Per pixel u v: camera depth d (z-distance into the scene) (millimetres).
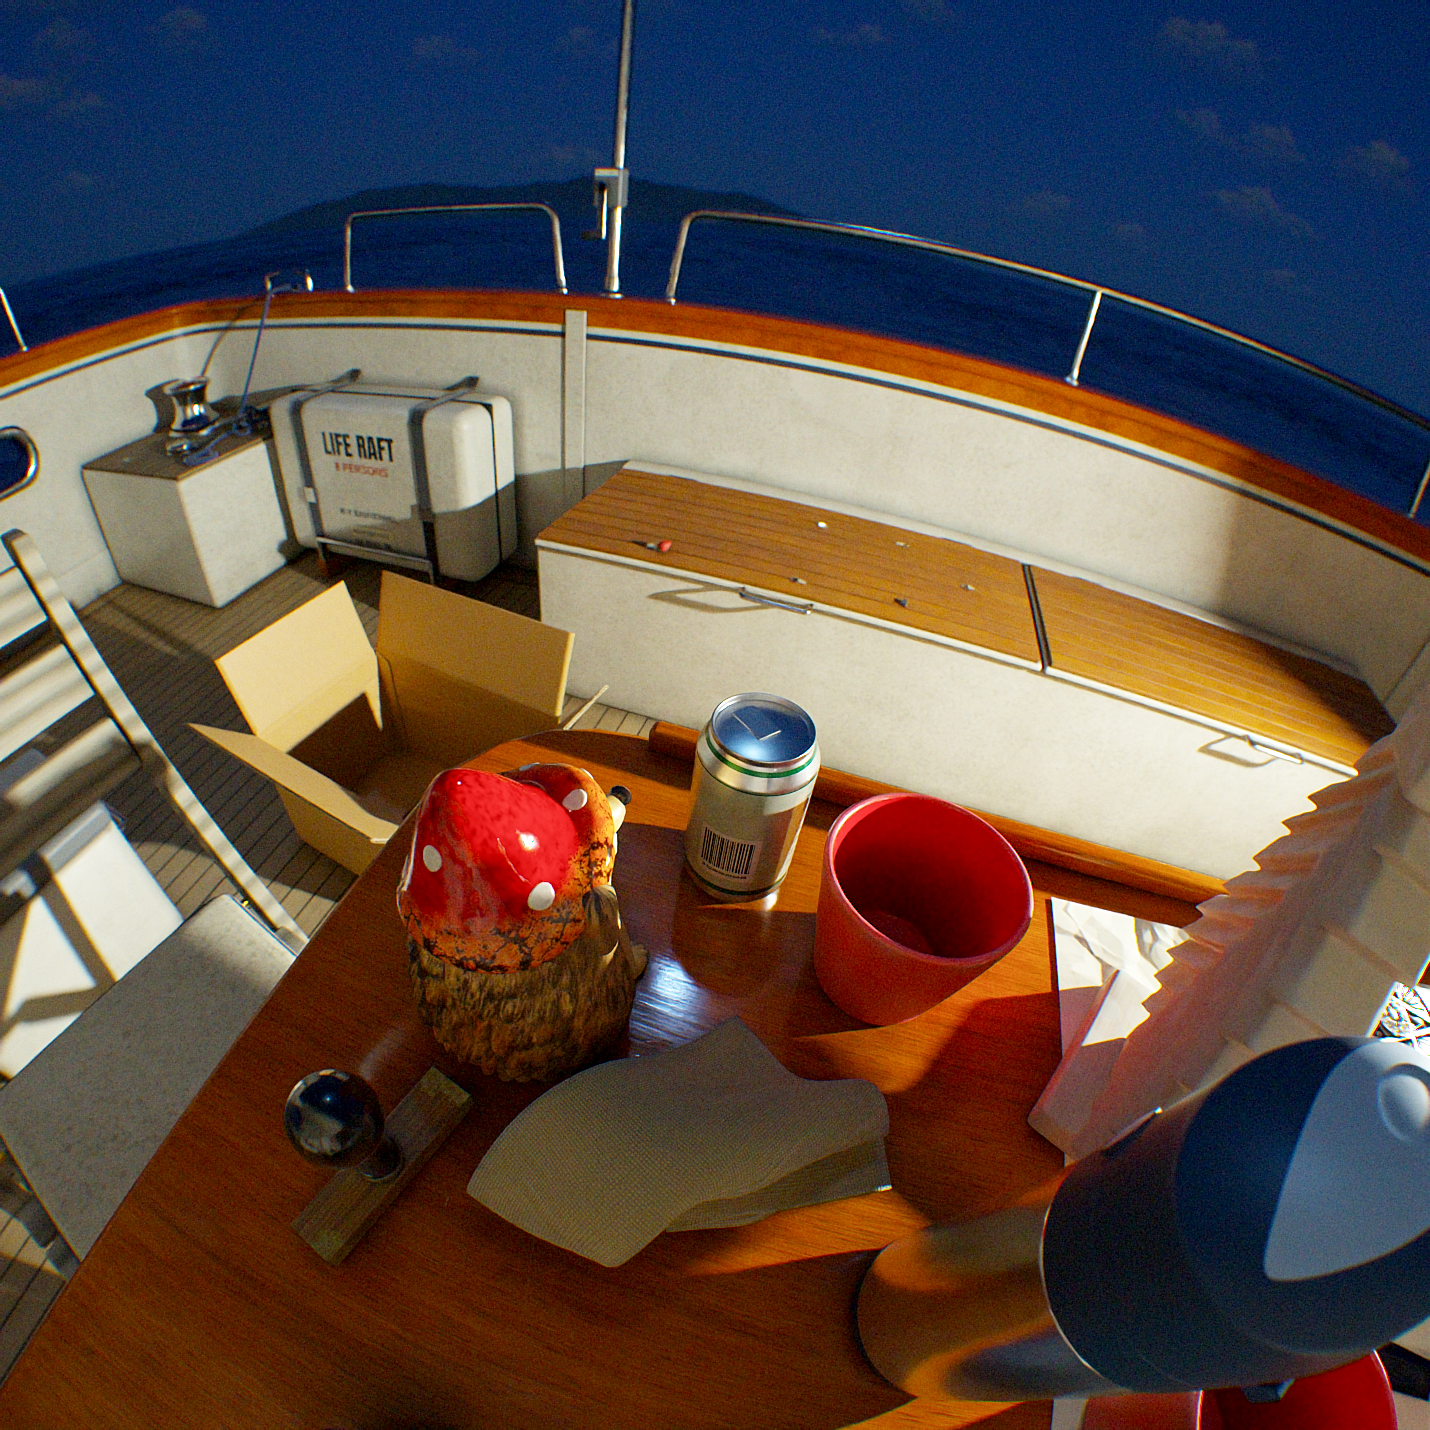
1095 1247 113
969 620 1308
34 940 776
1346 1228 75
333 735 1287
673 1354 224
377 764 1448
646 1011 349
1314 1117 94
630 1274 249
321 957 348
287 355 1913
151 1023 499
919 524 1669
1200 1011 231
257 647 1078
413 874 243
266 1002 323
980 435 1500
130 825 1244
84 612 1840
